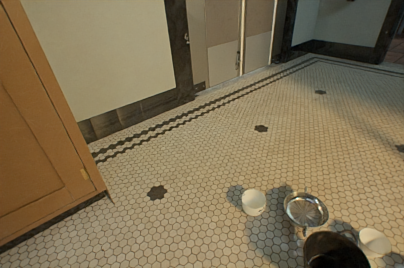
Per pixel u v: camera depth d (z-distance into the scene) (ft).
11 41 1.687
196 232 2.605
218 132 4.290
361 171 3.251
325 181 3.132
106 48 3.745
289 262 2.275
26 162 2.118
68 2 3.174
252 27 6.042
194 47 5.082
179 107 5.244
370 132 4.020
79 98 3.795
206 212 2.822
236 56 6.099
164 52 4.468
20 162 2.085
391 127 4.112
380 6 6.255
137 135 4.362
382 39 6.499
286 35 7.015
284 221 2.657
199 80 5.589
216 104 5.265
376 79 5.956
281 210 2.784
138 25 3.927
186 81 5.102
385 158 3.447
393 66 6.684
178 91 5.071
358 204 2.794
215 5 4.988
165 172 3.462
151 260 2.370
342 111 4.681
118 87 4.155
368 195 2.897
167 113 5.034
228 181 3.234
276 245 2.426
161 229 2.662
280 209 2.797
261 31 6.346
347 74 6.359
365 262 1.815
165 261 2.353
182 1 4.247
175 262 2.339
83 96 3.823
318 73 6.545
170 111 5.105
